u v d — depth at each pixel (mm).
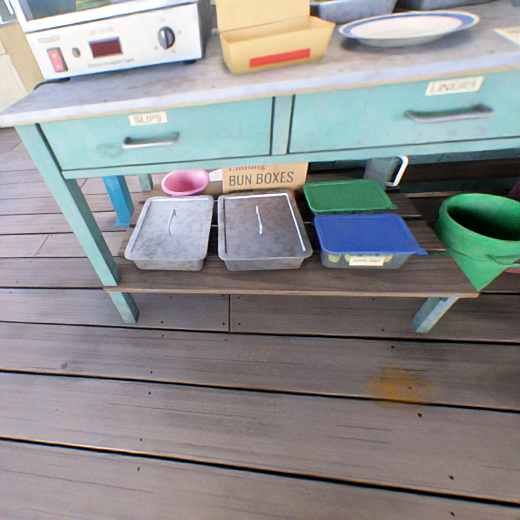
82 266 1347
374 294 769
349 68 430
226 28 538
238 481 706
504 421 714
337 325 957
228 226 928
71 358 1013
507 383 769
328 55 497
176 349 979
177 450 771
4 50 2477
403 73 407
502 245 761
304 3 522
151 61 588
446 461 677
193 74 538
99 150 586
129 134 553
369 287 776
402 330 913
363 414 768
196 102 471
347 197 928
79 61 604
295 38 452
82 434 832
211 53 623
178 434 797
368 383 818
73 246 1464
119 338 1042
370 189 940
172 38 543
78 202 702
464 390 772
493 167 1156
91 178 1972
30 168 2238
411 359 847
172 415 834
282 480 695
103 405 882
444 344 863
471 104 448
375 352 876
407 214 952
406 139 496
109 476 752
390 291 758
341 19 651
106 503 713
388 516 627
